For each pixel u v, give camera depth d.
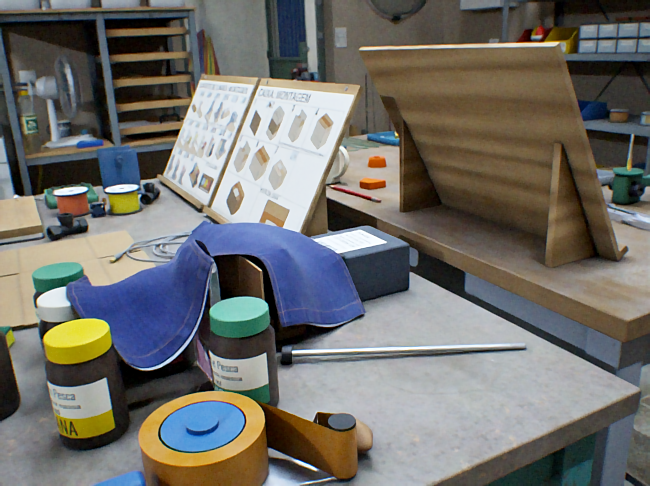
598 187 0.769
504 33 3.037
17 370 0.730
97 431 0.572
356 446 0.517
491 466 0.547
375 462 0.544
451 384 0.662
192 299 0.633
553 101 0.729
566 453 0.645
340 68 3.765
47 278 0.714
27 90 2.726
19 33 2.901
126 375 0.710
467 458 0.544
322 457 0.522
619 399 0.622
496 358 0.712
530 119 0.785
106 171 1.596
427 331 0.786
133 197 1.423
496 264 0.840
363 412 0.619
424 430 0.586
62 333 0.569
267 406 0.546
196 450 0.486
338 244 0.903
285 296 0.727
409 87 0.977
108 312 0.648
